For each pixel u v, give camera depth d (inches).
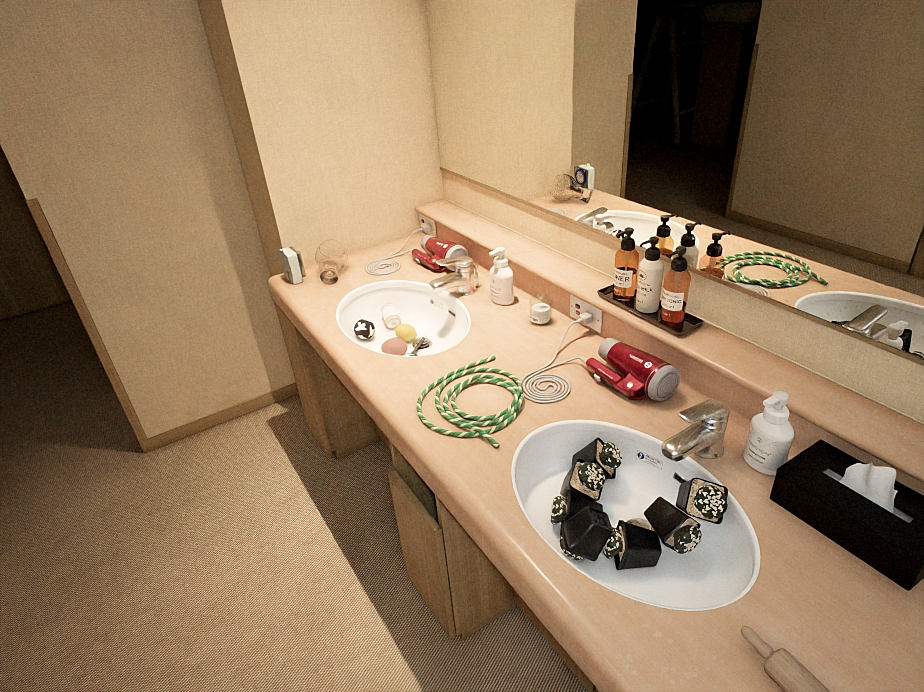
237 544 79.01
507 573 42.01
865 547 37.74
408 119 82.52
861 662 33.02
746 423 49.91
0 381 117.46
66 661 66.91
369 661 64.30
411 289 77.75
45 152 73.07
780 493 42.02
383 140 81.89
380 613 68.99
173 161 80.80
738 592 40.61
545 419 52.27
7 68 68.02
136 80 74.85
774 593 36.86
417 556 63.06
